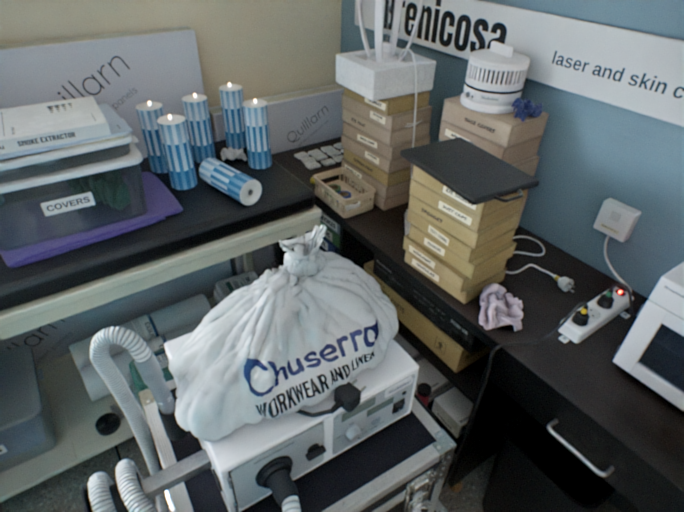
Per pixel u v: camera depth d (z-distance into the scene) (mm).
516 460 1254
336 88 1950
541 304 1177
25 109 1139
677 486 811
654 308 895
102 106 1251
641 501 888
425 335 1400
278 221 1396
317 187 1586
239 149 1635
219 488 686
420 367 1600
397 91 1319
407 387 810
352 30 1849
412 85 1337
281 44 1793
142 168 1502
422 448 827
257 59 1769
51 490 1532
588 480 1336
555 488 1156
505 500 1371
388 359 806
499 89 1201
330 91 1918
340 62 1368
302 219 1427
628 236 1198
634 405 942
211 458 675
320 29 1855
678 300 853
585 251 1326
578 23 1109
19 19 1310
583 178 1259
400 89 1321
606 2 1071
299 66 1885
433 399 1568
